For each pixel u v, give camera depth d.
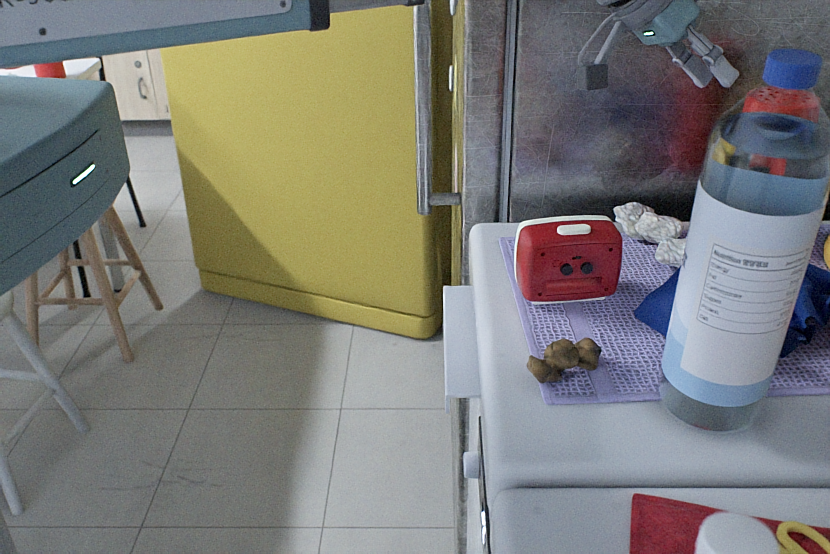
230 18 0.591
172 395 2.167
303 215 2.310
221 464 1.937
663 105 1.000
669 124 1.013
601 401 0.714
